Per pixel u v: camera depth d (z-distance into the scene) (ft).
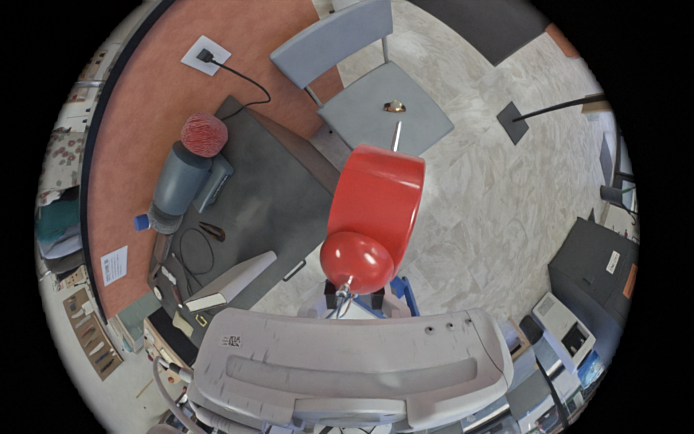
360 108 2.250
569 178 2.670
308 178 1.423
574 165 2.454
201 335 2.216
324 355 0.316
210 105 1.258
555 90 1.839
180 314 2.190
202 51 0.655
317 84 2.237
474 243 3.871
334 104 2.281
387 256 0.417
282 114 2.359
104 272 1.064
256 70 1.291
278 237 1.579
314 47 1.175
